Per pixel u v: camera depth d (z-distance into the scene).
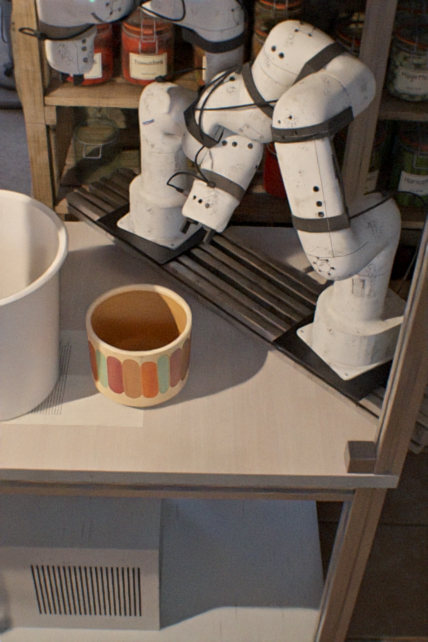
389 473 1.349
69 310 1.590
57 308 1.356
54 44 1.247
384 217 1.277
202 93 1.331
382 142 1.893
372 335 1.393
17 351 1.305
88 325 1.374
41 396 1.417
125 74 1.803
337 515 2.387
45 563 1.705
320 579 1.979
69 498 1.752
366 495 1.412
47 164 1.857
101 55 1.757
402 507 2.412
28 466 1.338
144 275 1.666
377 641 2.127
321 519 2.379
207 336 1.553
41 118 1.785
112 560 1.697
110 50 1.774
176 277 1.639
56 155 2.259
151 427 1.401
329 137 1.144
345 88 1.174
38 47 1.684
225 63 1.392
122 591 1.771
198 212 1.402
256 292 1.579
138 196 1.638
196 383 1.472
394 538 2.340
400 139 1.927
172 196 1.628
